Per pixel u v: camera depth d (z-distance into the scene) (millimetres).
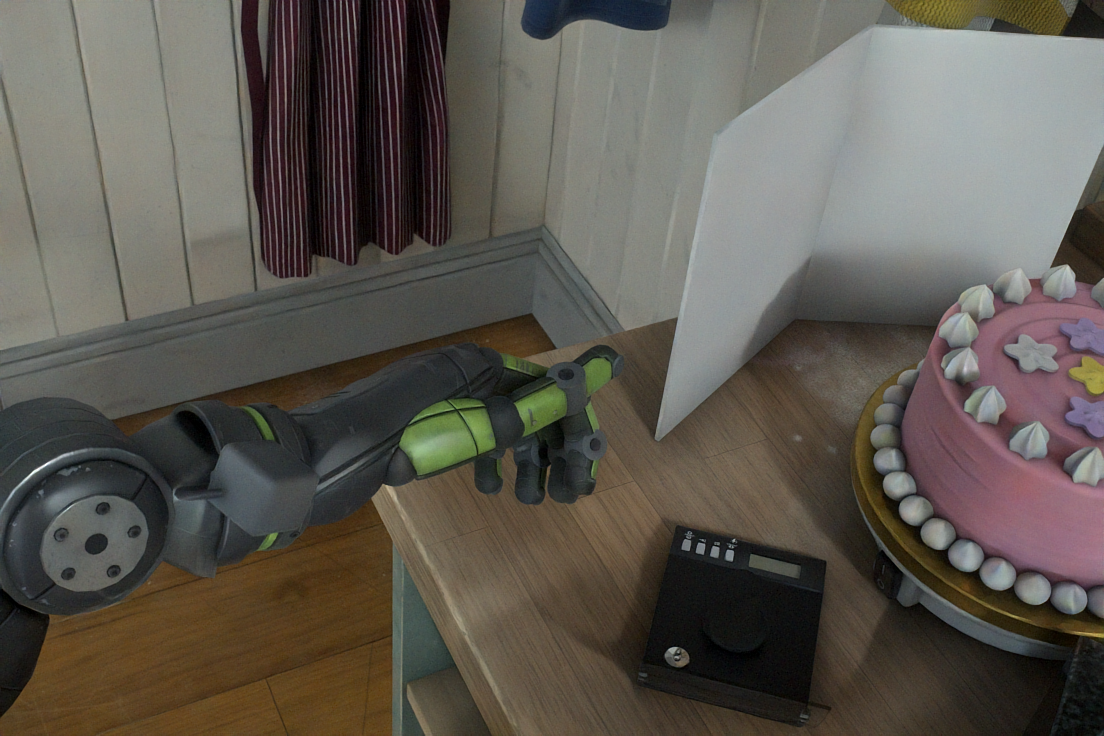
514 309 2198
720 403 806
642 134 1765
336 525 1868
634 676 661
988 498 635
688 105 1640
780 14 1424
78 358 1877
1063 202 808
